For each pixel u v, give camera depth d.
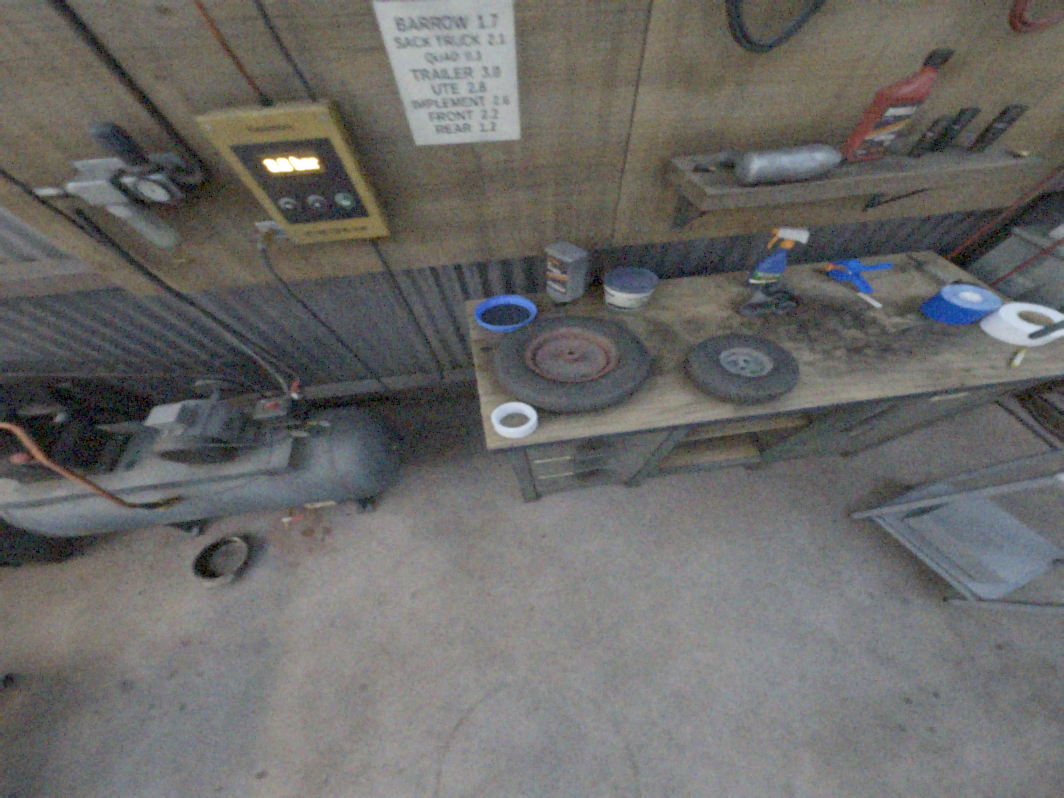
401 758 1.129
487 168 0.808
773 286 1.088
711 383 0.861
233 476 1.107
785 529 1.507
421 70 0.640
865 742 1.116
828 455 1.704
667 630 1.308
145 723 1.200
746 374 0.869
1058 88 0.820
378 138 0.726
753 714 1.164
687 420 0.869
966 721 1.137
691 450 1.575
